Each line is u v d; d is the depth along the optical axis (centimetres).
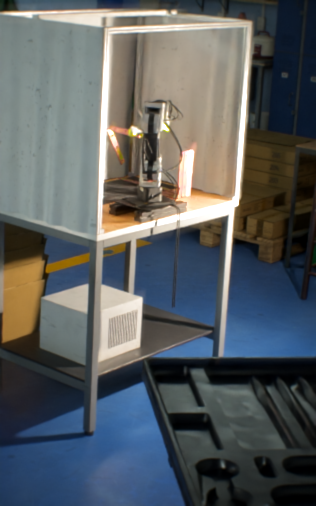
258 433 211.1
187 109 487.0
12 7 1226.4
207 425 213.0
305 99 969.1
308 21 952.9
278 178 736.3
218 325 490.1
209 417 213.2
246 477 189.6
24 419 446.9
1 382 468.5
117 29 394.3
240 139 467.8
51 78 408.8
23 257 500.1
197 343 539.6
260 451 199.4
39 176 421.0
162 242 709.3
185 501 183.7
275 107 990.0
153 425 448.1
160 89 495.3
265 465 197.7
